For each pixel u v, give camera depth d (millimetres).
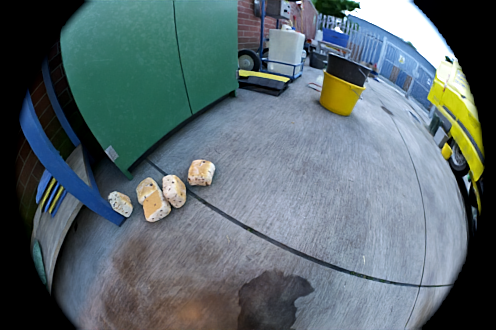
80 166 264
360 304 183
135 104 320
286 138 568
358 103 935
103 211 250
